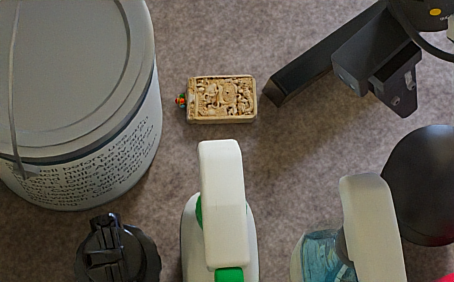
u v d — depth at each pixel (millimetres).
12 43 647
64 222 900
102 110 722
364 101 935
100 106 724
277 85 879
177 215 903
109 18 745
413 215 795
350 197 624
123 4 743
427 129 812
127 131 759
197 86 922
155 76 784
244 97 921
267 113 930
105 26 743
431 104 936
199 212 668
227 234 612
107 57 736
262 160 918
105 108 722
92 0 748
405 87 648
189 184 911
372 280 607
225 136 923
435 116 933
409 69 617
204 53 944
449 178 794
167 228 900
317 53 885
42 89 729
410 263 896
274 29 952
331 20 956
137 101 730
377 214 617
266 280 890
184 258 767
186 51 944
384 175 808
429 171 797
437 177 795
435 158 799
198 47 946
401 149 809
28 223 899
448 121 932
